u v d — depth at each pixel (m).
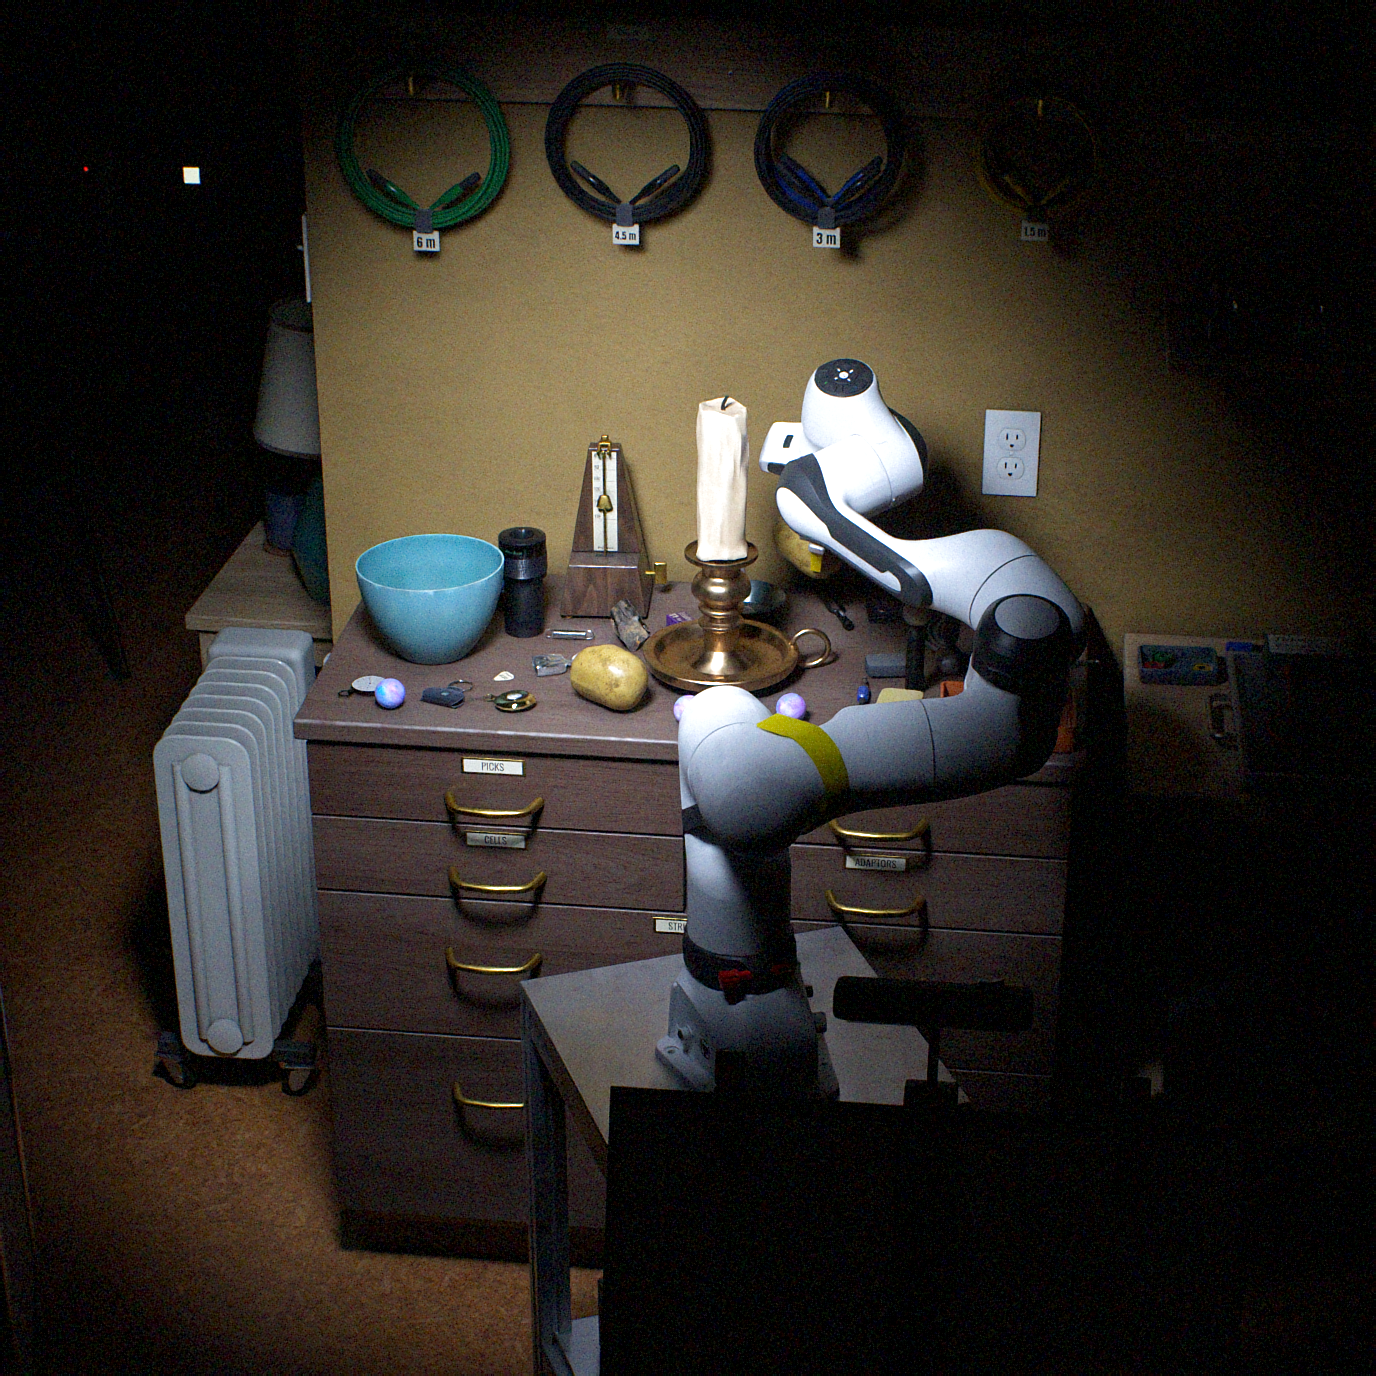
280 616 4.277
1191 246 3.485
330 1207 3.895
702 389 3.640
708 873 2.981
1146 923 3.411
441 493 3.746
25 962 4.456
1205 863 3.879
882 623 3.644
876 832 3.339
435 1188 3.694
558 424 3.683
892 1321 2.141
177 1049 4.110
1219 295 3.444
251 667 4.057
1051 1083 3.518
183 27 6.650
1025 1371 2.134
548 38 3.426
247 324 6.877
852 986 1.999
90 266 5.084
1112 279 3.515
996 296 3.541
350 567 3.810
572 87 3.414
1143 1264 2.114
